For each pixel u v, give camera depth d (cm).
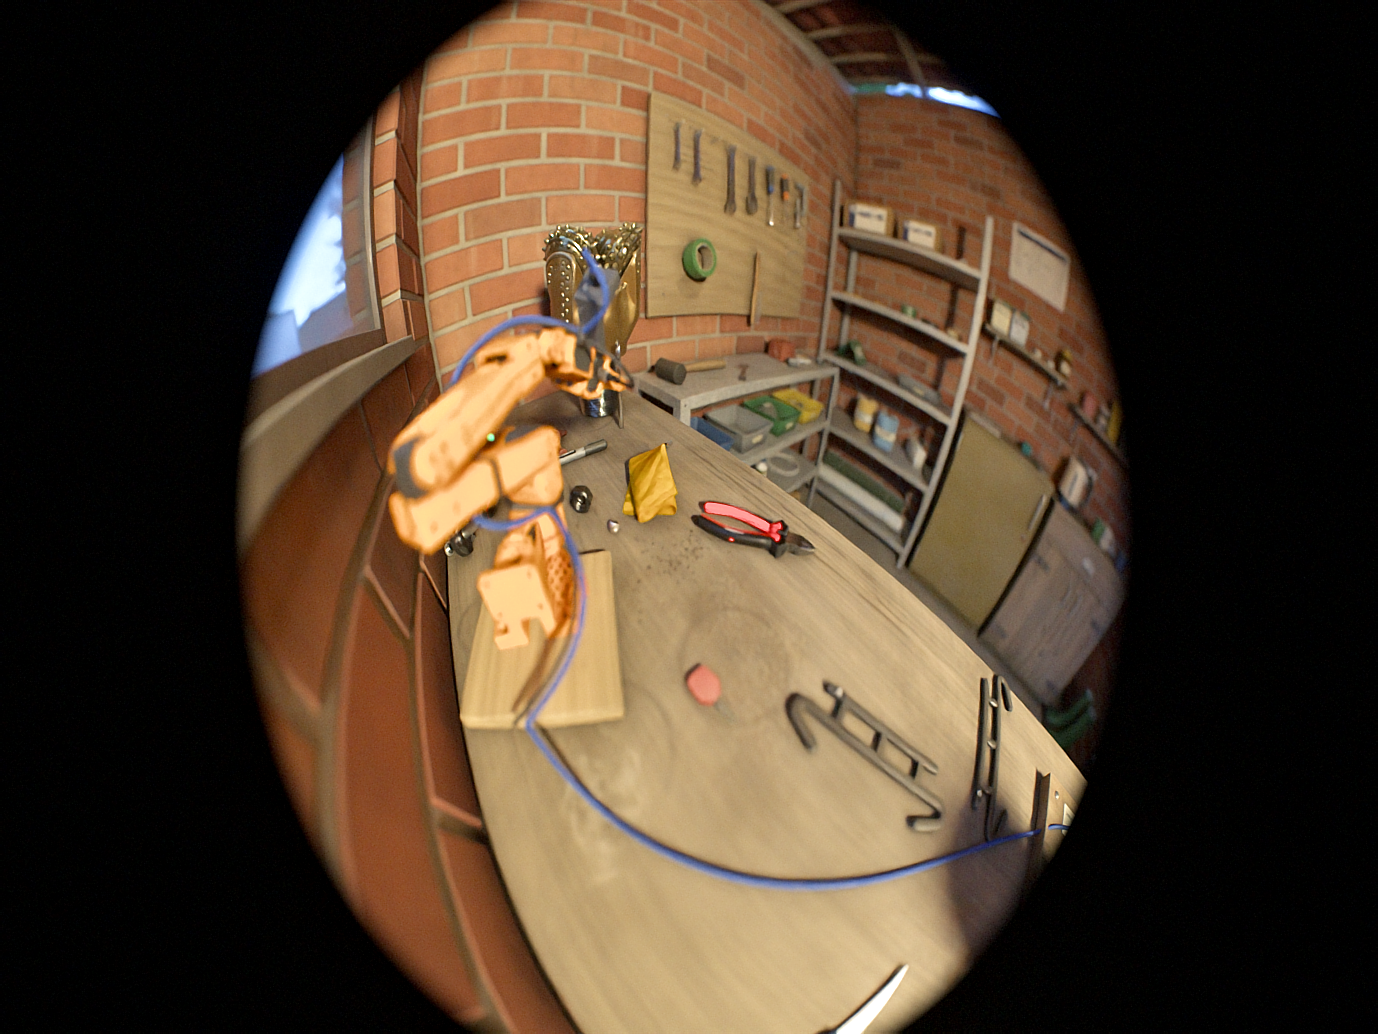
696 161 66.6
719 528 36.4
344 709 6.3
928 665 23.8
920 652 25.1
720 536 36.5
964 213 71.0
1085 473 45.1
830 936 9.8
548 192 51.2
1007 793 11.3
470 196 38.6
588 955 9.5
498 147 36.0
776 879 13.6
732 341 118.0
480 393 14.6
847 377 185.5
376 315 22.7
